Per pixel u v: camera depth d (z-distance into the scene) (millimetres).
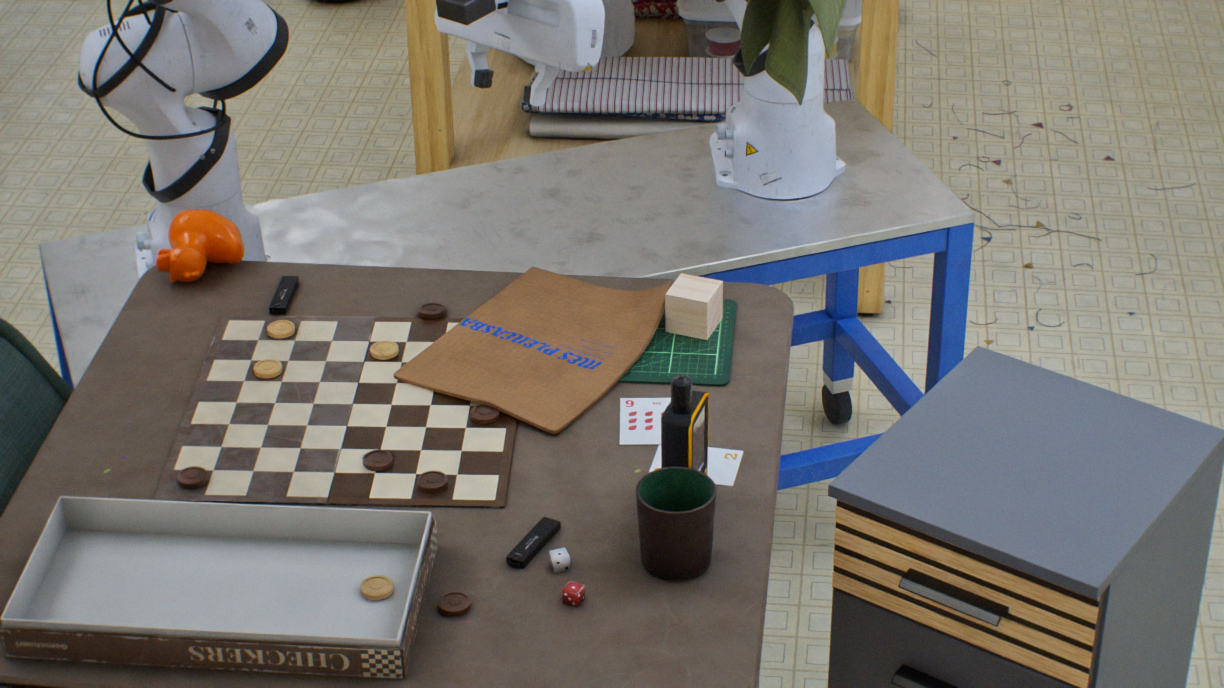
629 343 2423
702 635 2010
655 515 2037
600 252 2919
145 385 2387
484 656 1990
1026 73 4712
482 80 2220
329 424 2312
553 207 3028
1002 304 3891
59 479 2237
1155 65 4742
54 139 4528
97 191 4324
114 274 2894
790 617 3159
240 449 2275
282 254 2930
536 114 3888
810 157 3025
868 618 2269
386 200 3055
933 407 2314
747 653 1987
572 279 2557
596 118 3866
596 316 2484
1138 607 2184
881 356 3364
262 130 4539
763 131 3005
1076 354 3746
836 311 3450
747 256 2904
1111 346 3766
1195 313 3854
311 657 1959
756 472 2228
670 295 2429
